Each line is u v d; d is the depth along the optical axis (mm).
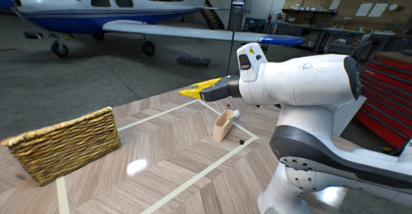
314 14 7309
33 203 677
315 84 262
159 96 1432
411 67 2107
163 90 3411
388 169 269
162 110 1260
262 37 2809
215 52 6154
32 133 627
